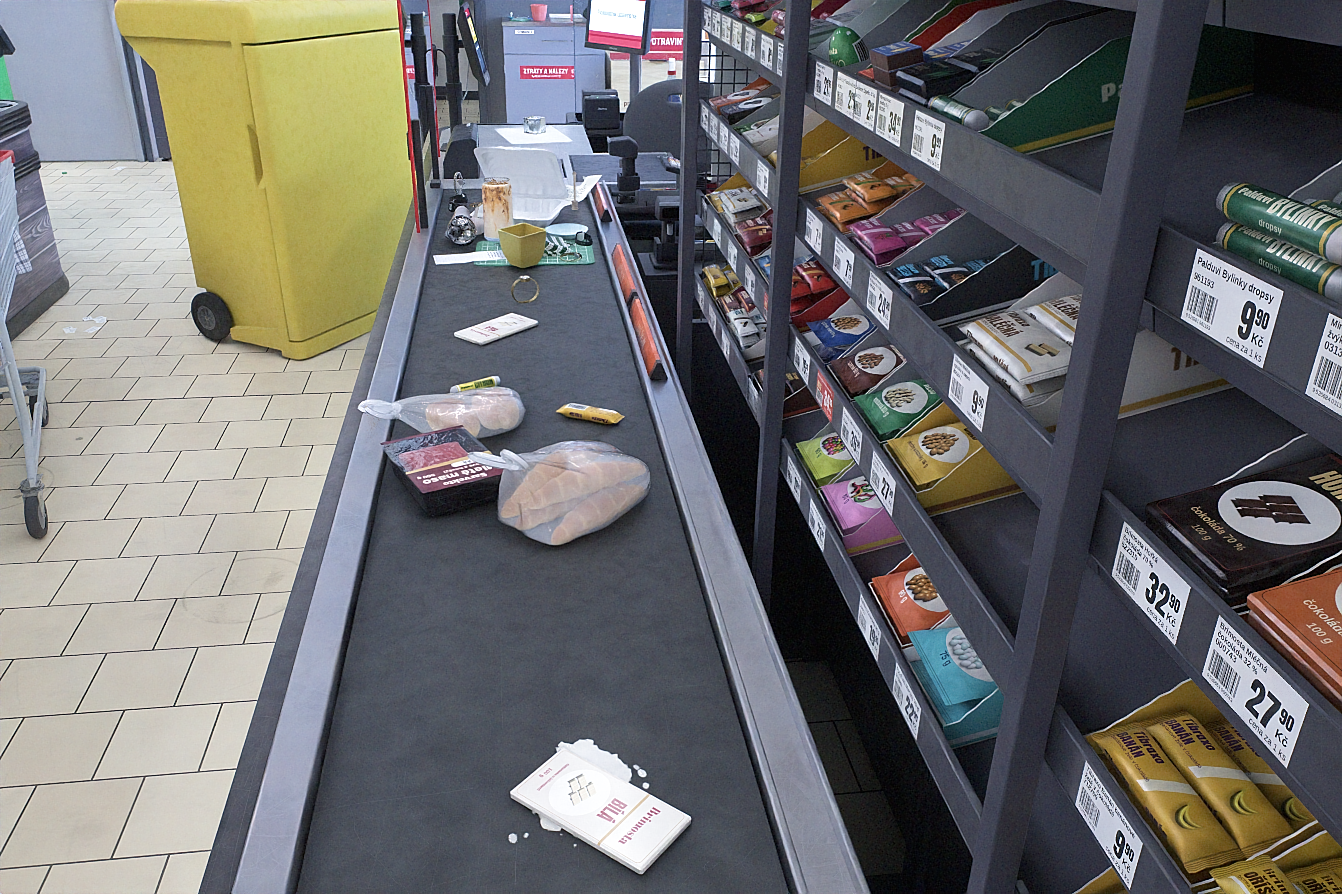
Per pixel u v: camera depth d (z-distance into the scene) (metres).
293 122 3.973
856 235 1.180
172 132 4.145
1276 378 0.507
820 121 1.679
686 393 2.286
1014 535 0.986
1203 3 0.541
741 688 1.218
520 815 1.068
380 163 4.415
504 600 1.398
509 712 1.204
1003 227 0.820
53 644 2.628
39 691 2.471
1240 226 0.559
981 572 0.950
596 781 1.097
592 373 2.087
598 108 4.507
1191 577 0.584
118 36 7.097
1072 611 0.701
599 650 1.308
